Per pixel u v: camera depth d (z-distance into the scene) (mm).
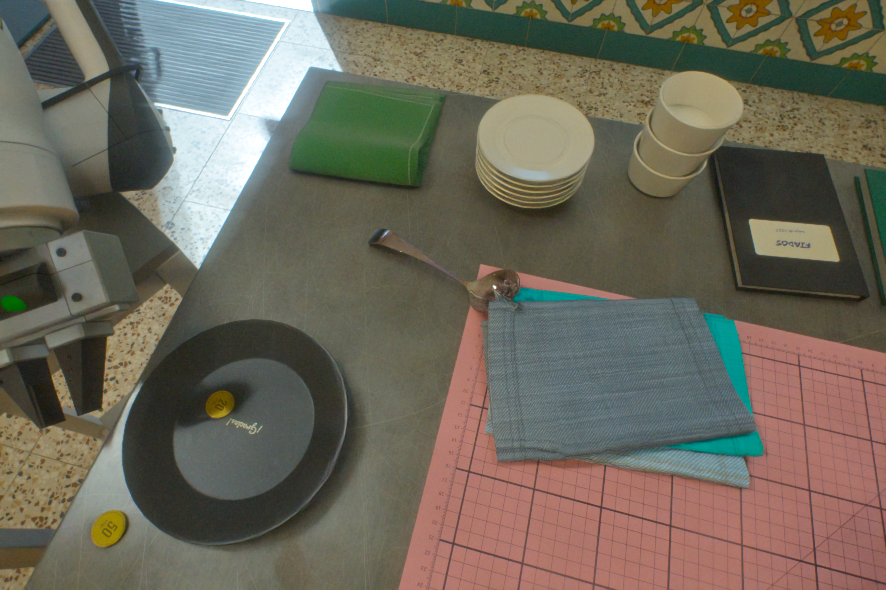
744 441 363
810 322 425
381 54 1862
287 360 402
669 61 1789
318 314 427
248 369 400
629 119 1711
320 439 370
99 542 344
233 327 402
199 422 381
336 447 358
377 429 383
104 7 1981
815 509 354
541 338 398
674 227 470
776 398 391
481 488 360
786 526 349
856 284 429
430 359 409
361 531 350
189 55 1851
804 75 1713
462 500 356
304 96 550
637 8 1654
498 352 390
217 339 400
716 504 356
